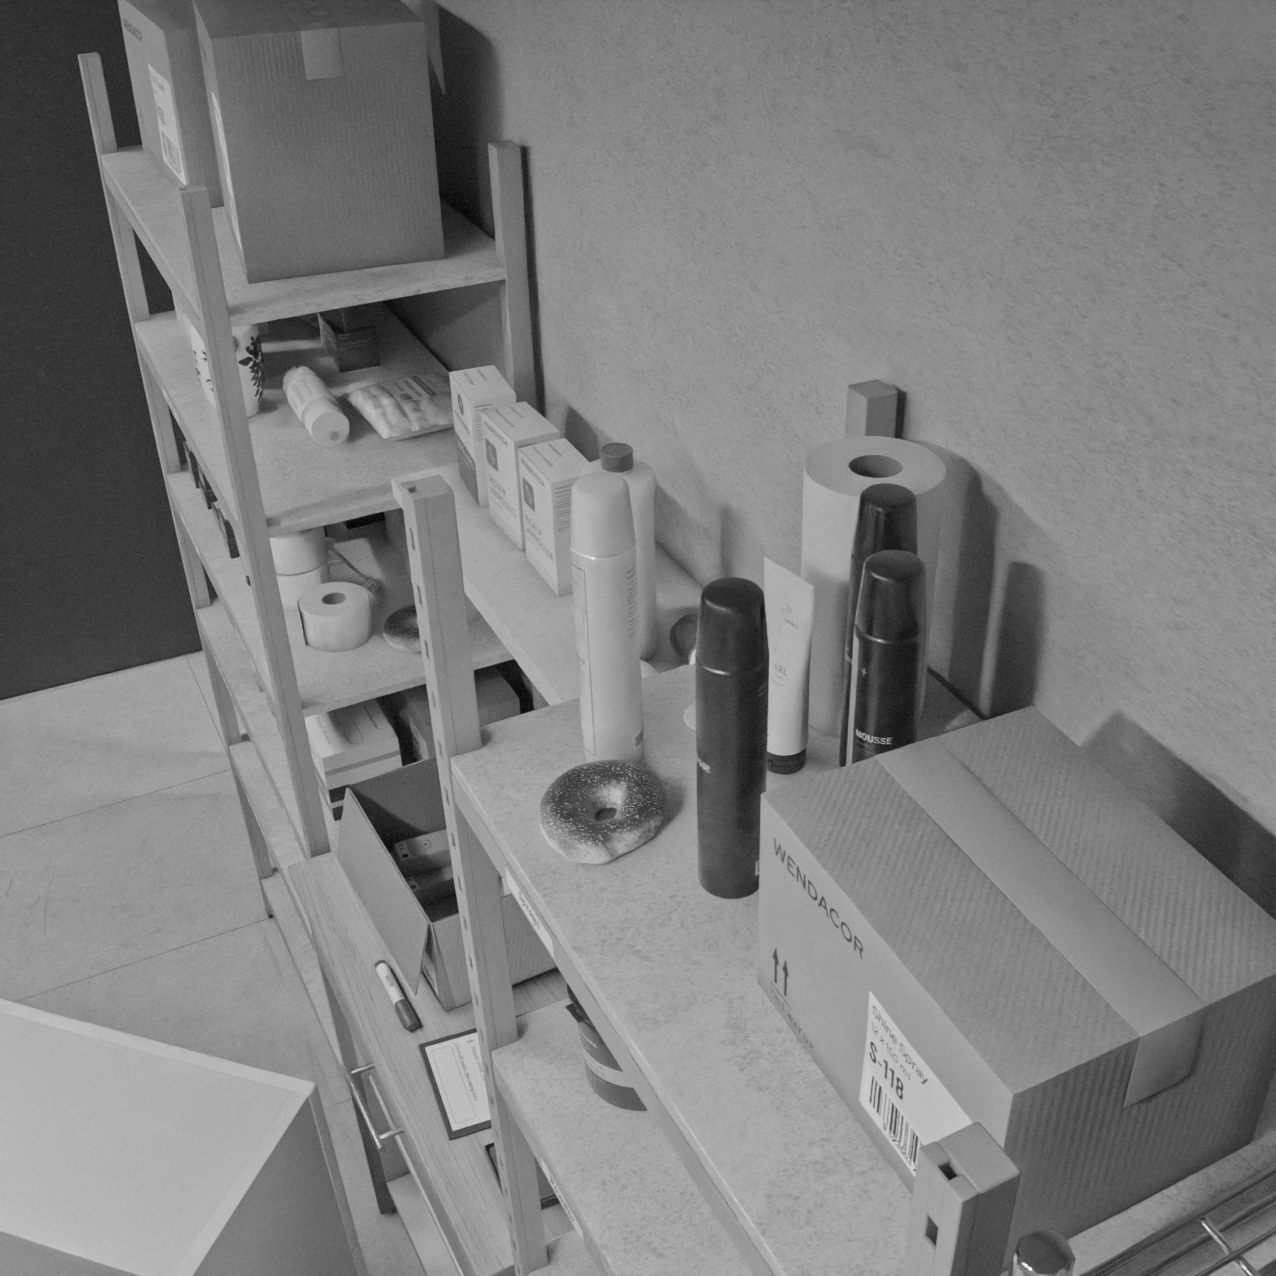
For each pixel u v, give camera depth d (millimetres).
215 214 2118
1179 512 1027
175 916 3366
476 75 1980
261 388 2228
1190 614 1046
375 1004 2021
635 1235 1265
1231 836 1073
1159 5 908
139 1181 1897
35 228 3440
